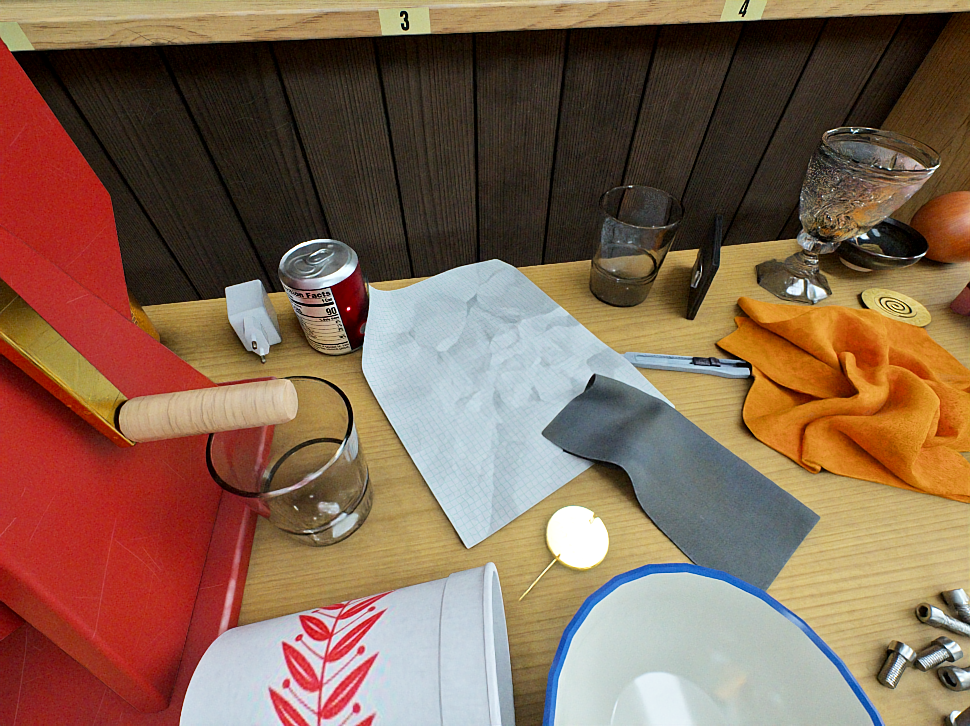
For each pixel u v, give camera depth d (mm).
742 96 647
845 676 199
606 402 377
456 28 363
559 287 489
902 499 326
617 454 323
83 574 188
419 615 204
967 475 328
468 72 563
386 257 750
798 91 655
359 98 566
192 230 657
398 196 675
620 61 583
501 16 362
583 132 646
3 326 151
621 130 653
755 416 371
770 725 224
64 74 498
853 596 282
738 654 239
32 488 170
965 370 406
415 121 596
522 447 353
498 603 261
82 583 187
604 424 361
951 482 327
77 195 243
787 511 312
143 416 197
